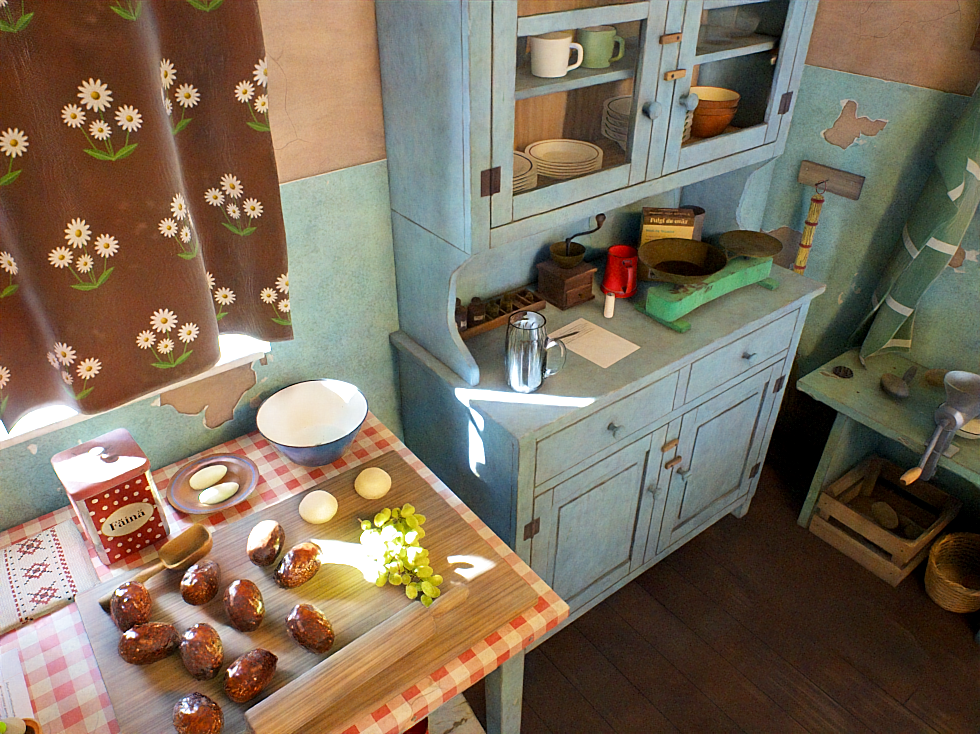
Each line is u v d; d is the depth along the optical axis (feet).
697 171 5.439
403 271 5.236
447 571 3.970
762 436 7.052
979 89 5.839
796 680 6.183
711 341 5.480
